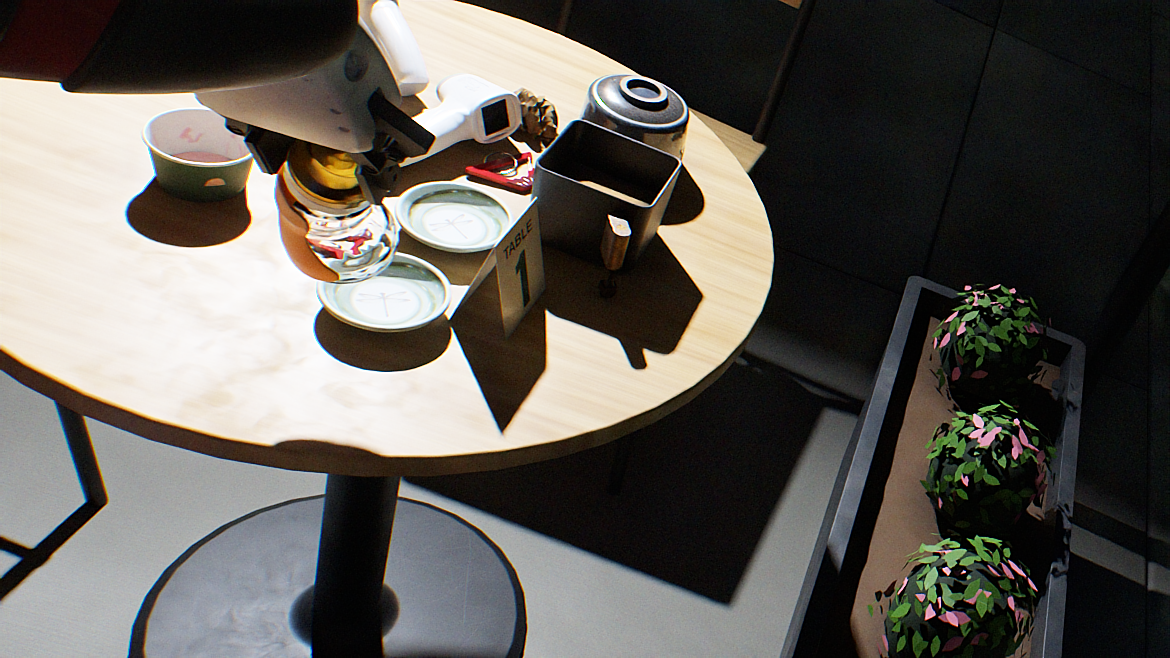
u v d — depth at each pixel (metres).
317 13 0.476
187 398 0.856
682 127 1.252
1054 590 1.515
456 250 1.048
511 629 1.585
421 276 1.017
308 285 0.977
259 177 1.040
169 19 0.422
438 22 1.319
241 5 0.443
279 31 0.463
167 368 0.867
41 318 0.854
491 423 0.953
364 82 0.679
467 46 1.309
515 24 1.380
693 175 1.310
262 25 0.455
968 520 1.529
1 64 0.400
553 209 1.099
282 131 0.704
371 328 0.945
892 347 1.737
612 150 1.168
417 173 1.128
